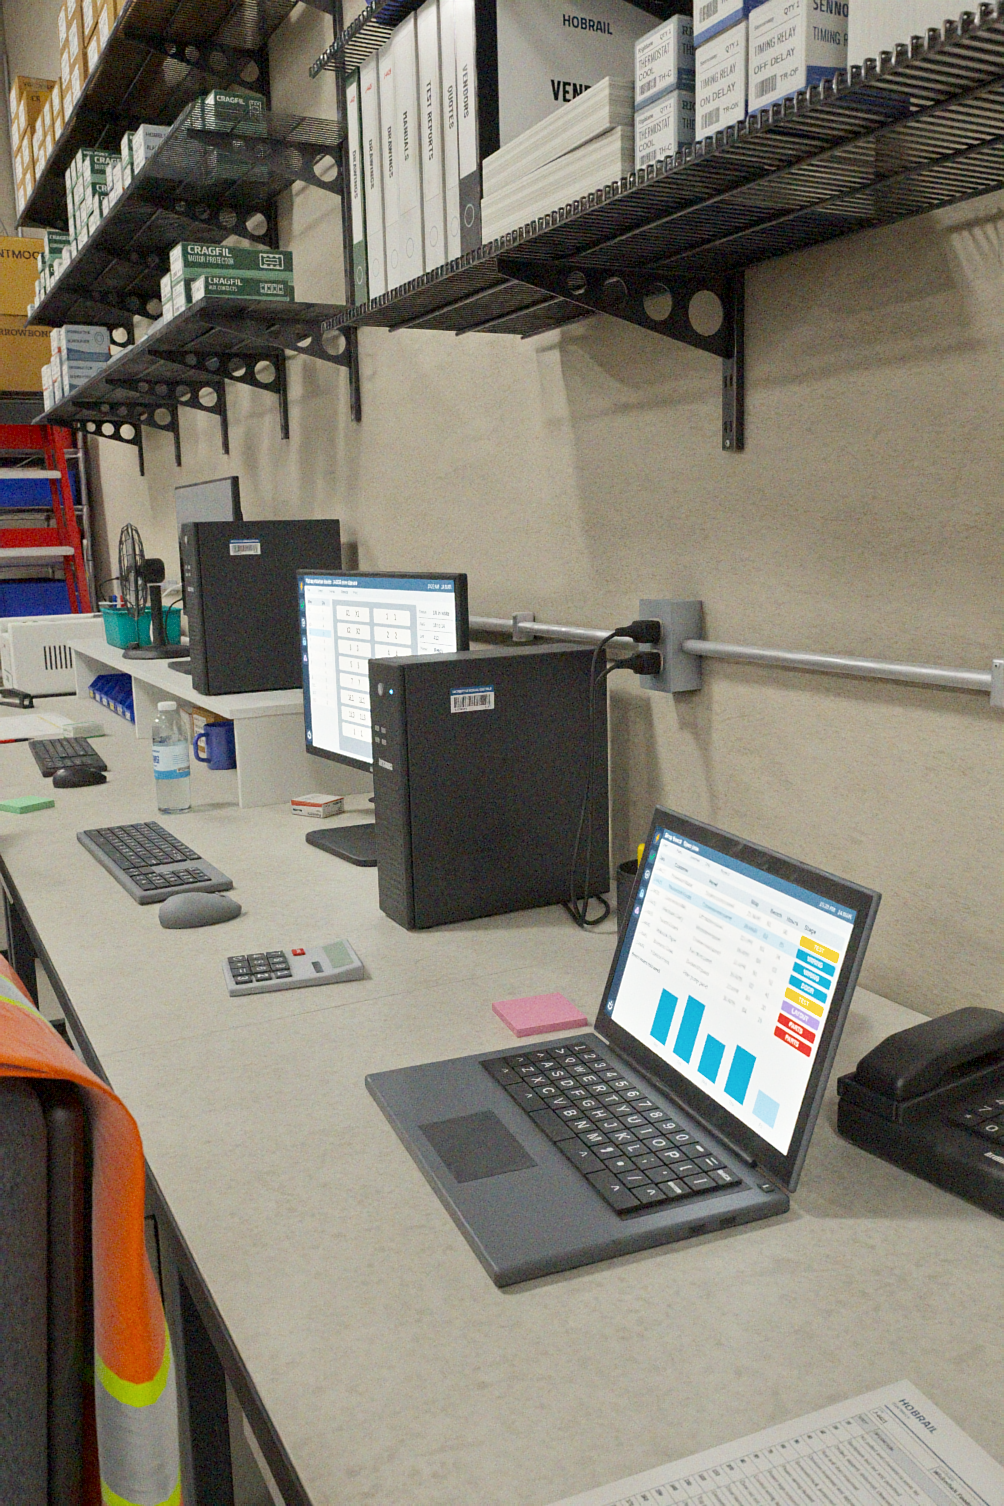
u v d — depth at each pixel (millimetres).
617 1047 1132
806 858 1388
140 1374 521
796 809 1395
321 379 2615
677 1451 665
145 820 2211
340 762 2071
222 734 2658
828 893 920
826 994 896
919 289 1161
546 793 1604
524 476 1875
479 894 1579
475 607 2071
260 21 2685
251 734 2275
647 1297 800
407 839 1520
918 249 1157
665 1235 850
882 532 1235
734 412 1400
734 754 1486
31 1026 545
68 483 4897
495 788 1567
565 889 1639
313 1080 1133
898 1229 869
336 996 1339
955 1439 667
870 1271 821
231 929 1579
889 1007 1267
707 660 1514
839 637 1305
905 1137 933
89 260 3277
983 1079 988
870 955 1313
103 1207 534
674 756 1598
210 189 2643
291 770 2321
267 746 2293
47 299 3720
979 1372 721
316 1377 732
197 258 2330
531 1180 917
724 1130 969
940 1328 761
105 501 4967
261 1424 705
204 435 3506
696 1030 1031
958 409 1135
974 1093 985
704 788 1547
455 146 1330
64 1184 531
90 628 4167
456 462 2079
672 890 1112
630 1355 744
